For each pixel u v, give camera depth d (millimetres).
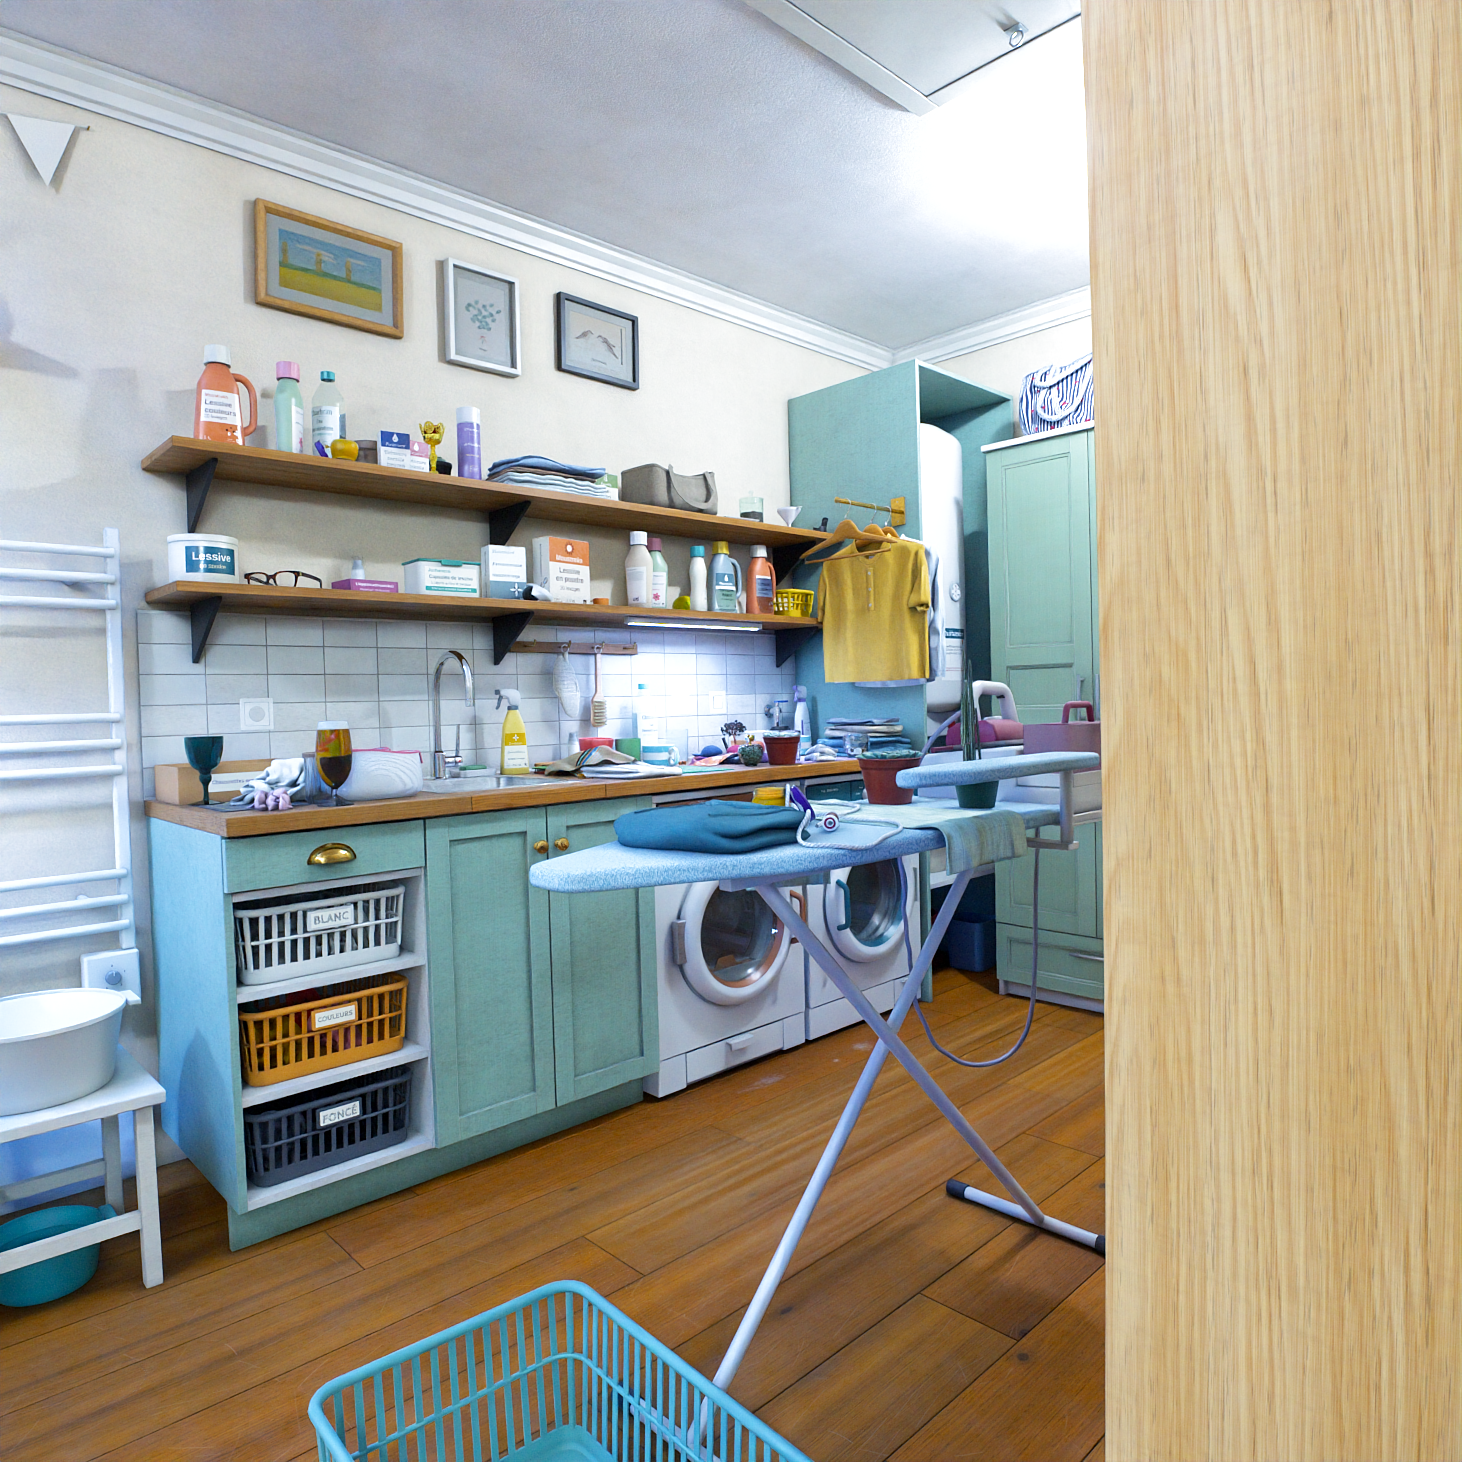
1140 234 486
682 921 2708
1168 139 473
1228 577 462
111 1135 2073
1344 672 428
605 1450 1376
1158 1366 498
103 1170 2066
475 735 2958
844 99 2460
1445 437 398
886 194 2941
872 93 2437
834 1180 2231
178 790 2173
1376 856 422
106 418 2289
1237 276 454
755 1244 1972
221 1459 1409
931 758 1998
